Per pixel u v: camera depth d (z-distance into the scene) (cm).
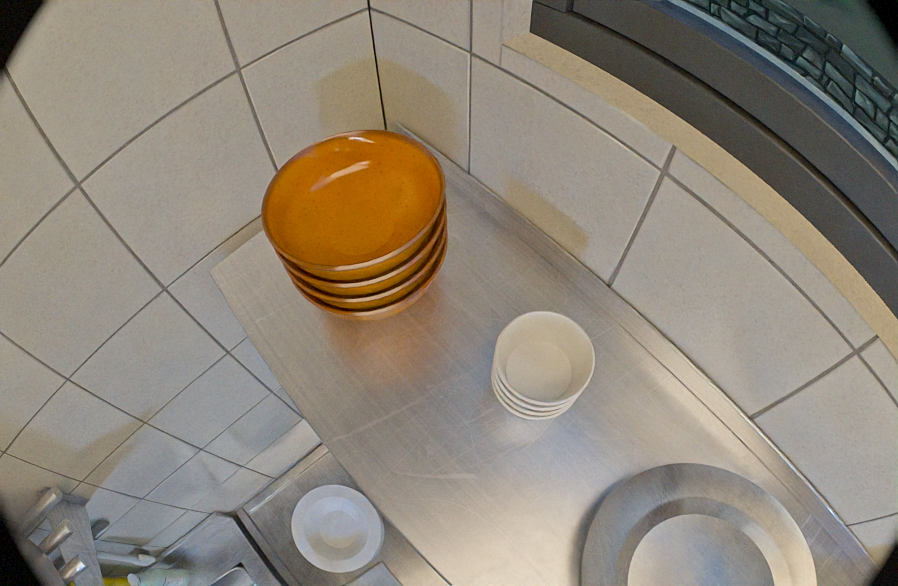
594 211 38.9
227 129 42.1
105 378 48.4
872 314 20.8
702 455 38.1
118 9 23.6
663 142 28.1
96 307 41.5
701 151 27.3
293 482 115.6
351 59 47.4
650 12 25.2
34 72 20.6
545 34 33.5
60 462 47.3
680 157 27.8
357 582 101.4
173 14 28.3
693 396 41.2
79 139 28.8
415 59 44.1
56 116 25.2
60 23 19.8
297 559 104.4
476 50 36.4
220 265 49.5
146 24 26.9
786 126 22.4
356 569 100.6
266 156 48.7
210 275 54.0
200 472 82.7
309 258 38.3
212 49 34.1
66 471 49.3
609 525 33.3
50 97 23.6
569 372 37.8
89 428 50.0
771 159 24.6
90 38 23.3
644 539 33.7
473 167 49.8
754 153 25.5
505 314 46.1
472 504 37.0
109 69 27.0
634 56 28.5
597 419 40.6
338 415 41.0
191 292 53.1
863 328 21.1
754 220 25.5
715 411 39.7
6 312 30.1
